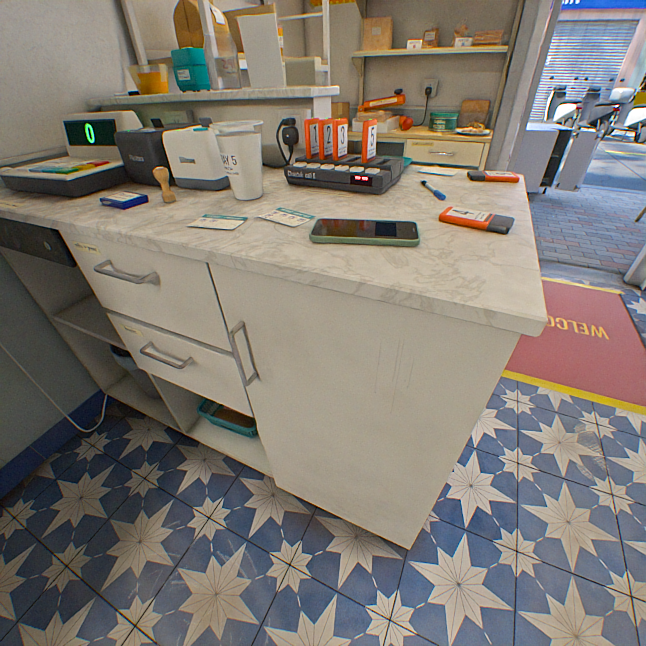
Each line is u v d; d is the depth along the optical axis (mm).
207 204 581
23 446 1043
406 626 752
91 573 847
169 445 1167
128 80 1058
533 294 318
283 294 432
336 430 593
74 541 911
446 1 1532
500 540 894
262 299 457
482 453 1112
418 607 781
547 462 1075
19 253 881
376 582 827
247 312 491
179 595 810
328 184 623
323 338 451
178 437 1194
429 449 503
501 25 1501
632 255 2309
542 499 978
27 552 884
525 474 1045
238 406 718
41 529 935
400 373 427
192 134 583
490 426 1198
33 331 995
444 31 1608
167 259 498
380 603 791
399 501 662
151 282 560
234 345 502
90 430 1207
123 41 1006
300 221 493
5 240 741
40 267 939
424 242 422
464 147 1556
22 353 980
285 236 450
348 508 812
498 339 332
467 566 848
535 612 759
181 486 1045
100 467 1099
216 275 469
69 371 1134
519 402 1281
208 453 1140
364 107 1882
